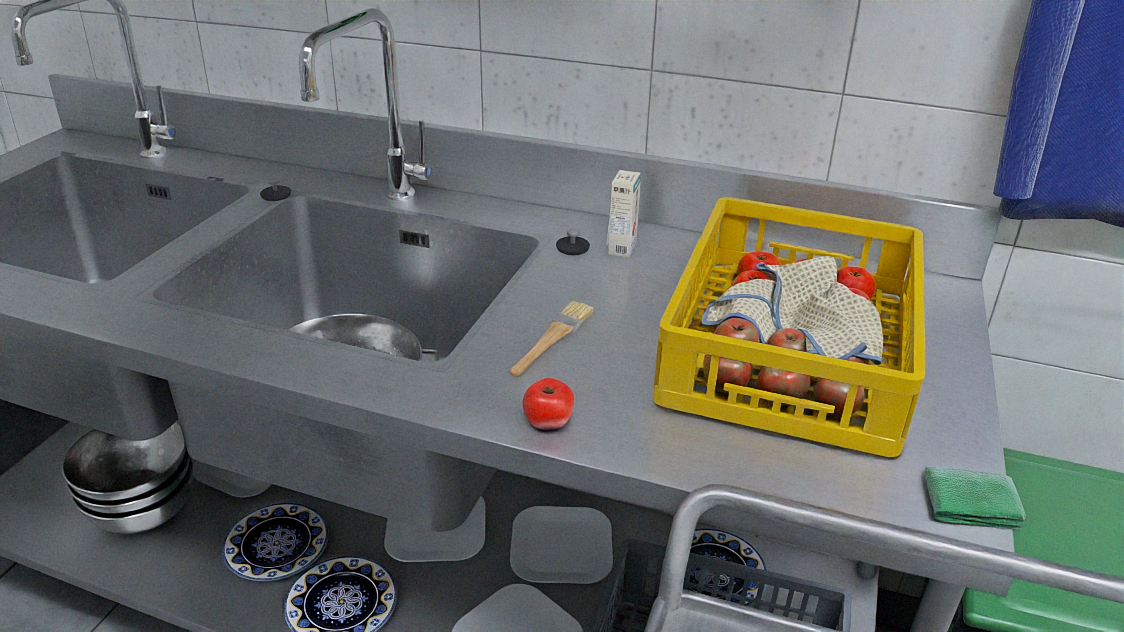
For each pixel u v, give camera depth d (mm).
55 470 1907
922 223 1349
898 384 940
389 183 1582
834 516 865
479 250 1523
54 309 1251
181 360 1148
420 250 1568
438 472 1245
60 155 1759
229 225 1489
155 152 1747
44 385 1484
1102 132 1168
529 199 1574
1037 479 1354
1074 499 1315
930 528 907
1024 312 1387
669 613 910
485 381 1119
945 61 1243
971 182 1315
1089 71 1143
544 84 1478
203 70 1710
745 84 1361
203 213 1708
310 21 1571
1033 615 1135
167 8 1664
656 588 1585
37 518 1781
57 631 1777
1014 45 1200
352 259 1634
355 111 1635
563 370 1142
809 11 1274
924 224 1349
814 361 962
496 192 1590
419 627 1577
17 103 1938
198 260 1388
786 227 1432
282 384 1107
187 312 1249
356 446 1271
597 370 1143
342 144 1654
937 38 1231
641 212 1510
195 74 1722
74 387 1453
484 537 1744
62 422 2341
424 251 1566
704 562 1505
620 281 1343
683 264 1392
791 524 927
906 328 1170
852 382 958
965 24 1209
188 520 1790
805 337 1103
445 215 1532
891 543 847
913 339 1006
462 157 1578
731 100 1382
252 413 1317
